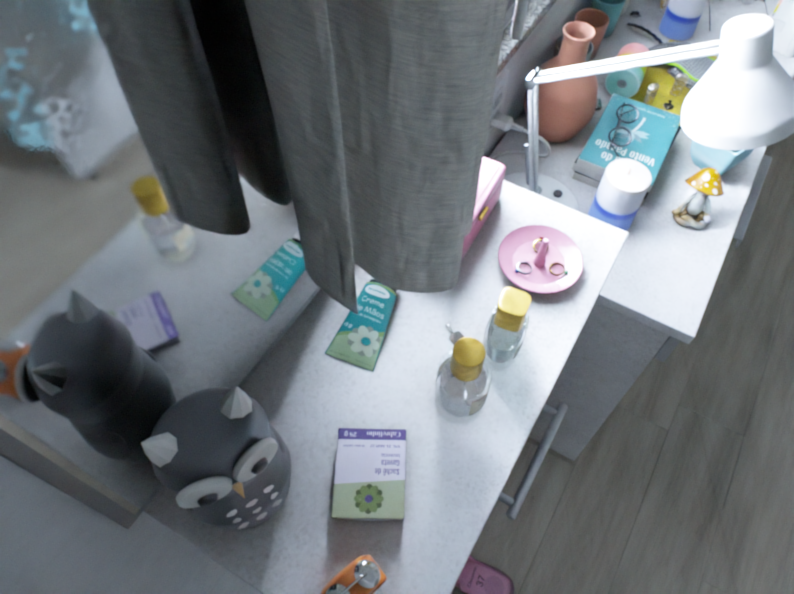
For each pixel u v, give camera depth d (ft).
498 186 2.609
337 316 2.399
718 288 6.334
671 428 5.509
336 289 1.757
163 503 2.005
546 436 2.534
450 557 1.933
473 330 2.377
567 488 5.202
